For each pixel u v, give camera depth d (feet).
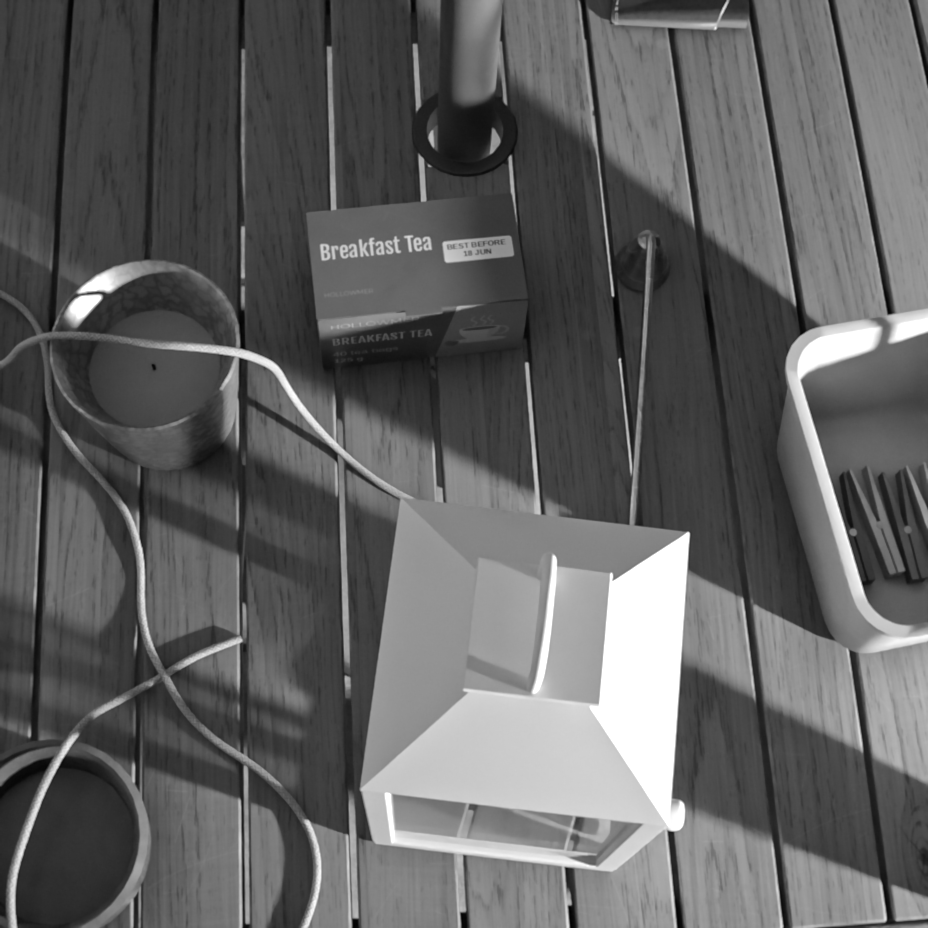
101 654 2.901
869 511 3.017
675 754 2.871
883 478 3.048
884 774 2.870
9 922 2.576
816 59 3.480
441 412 3.115
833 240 3.302
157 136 3.336
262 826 2.792
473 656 2.091
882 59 3.489
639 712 2.188
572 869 2.787
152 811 2.795
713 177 3.349
